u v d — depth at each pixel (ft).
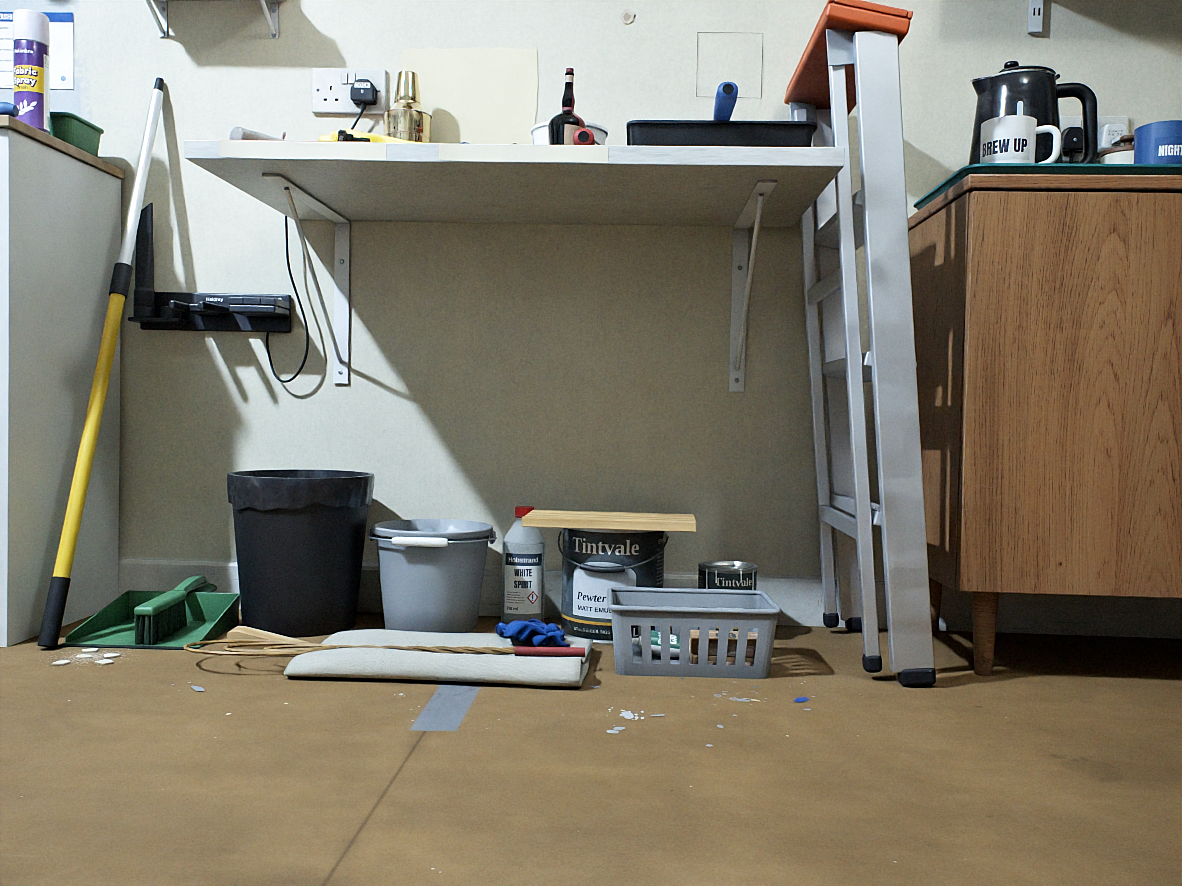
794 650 5.855
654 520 5.799
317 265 6.666
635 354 6.589
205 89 6.665
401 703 4.633
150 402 6.743
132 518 6.772
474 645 5.508
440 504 6.676
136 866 2.964
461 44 6.581
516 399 6.633
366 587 6.669
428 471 6.673
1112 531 5.145
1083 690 5.140
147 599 6.269
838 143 5.133
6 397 5.507
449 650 5.266
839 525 5.699
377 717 4.418
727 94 4.997
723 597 5.705
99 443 6.443
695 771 3.836
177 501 6.755
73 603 6.192
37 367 5.764
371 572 6.668
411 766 3.824
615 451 6.614
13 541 5.582
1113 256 5.105
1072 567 5.159
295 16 6.624
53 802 3.424
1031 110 5.643
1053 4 6.408
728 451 6.581
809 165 4.924
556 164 4.994
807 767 3.910
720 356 6.565
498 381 6.635
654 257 6.565
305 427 6.701
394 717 4.422
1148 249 5.097
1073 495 5.148
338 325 6.649
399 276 6.644
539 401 6.627
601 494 6.626
